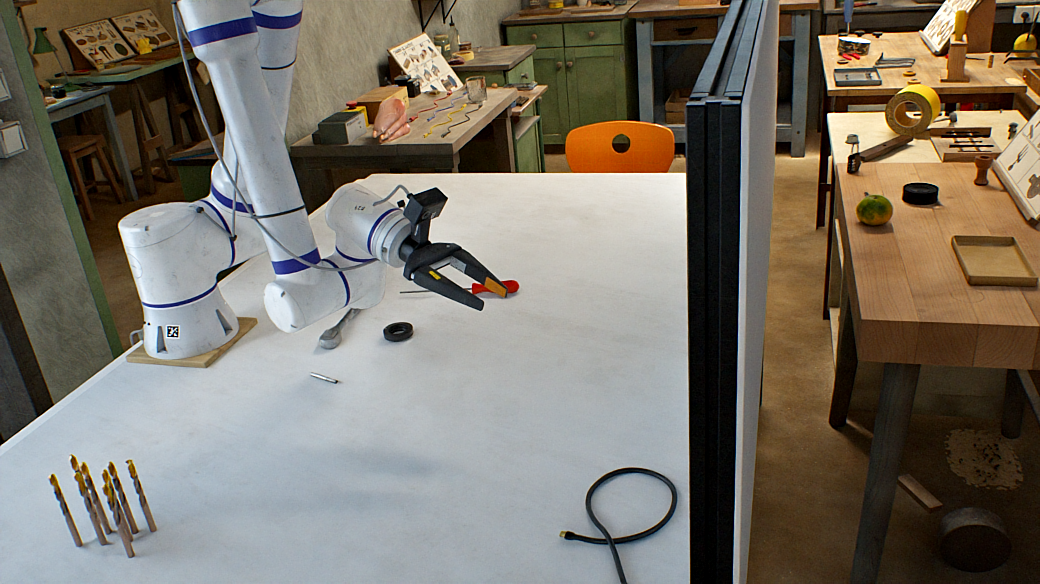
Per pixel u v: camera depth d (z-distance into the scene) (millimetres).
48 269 2079
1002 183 2139
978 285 1659
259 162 1464
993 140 2491
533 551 1187
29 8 5400
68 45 5721
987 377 2588
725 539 783
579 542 1195
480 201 2539
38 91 2029
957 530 2046
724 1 4863
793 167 4978
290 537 1260
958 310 1577
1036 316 1530
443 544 1217
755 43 813
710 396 732
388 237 1518
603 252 2109
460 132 3002
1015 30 5061
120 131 6221
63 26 5672
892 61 3174
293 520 1295
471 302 1446
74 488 1419
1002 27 5073
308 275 1537
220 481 1401
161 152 5786
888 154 2485
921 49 3367
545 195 2533
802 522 2313
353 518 1287
